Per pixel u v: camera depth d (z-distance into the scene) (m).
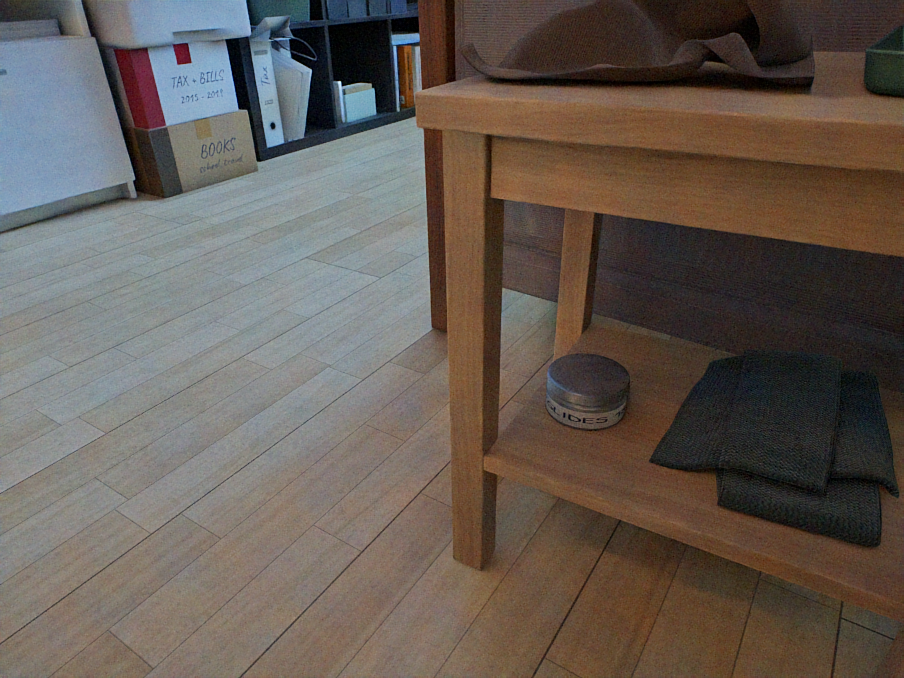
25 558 0.633
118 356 0.978
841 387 0.550
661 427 0.551
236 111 1.825
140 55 1.548
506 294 1.134
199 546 0.640
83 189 1.581
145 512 0.684
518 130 0.362
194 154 1.739
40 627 0.563
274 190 1.750
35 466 0.756
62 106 1.490
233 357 0.966
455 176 0.412
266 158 2.050
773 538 0.440
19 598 0.591
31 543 0.650
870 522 0.429
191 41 1.647
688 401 0.578
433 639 0.542
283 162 2.023
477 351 0.472
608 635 0.541
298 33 2.182
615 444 0.533
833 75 0.396
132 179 1.680
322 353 0.970
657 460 0.509
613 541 0.631
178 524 0.667
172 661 0.531
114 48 1.549
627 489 0.486
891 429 0.540
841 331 0.646
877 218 0.308
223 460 0.756
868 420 0.515
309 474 0.730
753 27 0.422
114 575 0.611
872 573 0.412
